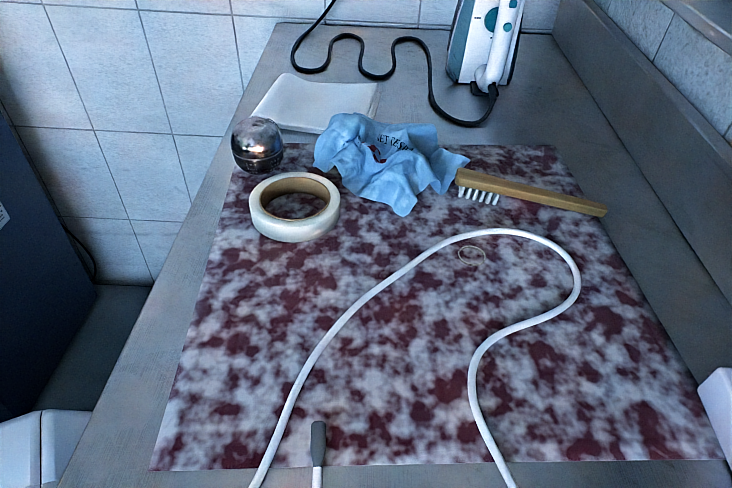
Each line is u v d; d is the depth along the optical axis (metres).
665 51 0.663
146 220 1.463
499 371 0.429
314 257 0.525
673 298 0.501
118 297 1.628
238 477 0.358
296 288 0.491
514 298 0.492
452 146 0.697
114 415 0.389
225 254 0.523
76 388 1.385
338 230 0.558
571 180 0.645
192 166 1.323
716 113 0.560
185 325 0.455
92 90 1.182
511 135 0.727
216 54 1.111
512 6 0.678
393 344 0.446
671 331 0.470
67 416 0.989
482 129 0.737
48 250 1.334
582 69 0.868
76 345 1.488
